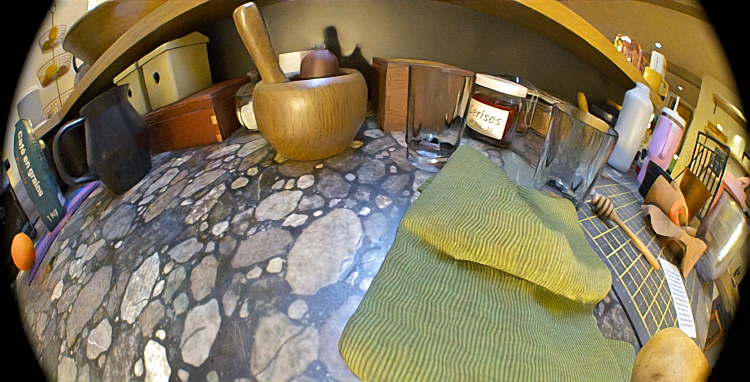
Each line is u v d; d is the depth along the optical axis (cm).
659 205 12.6
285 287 11.3
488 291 9.4
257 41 13.6
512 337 6.9
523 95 22.6
